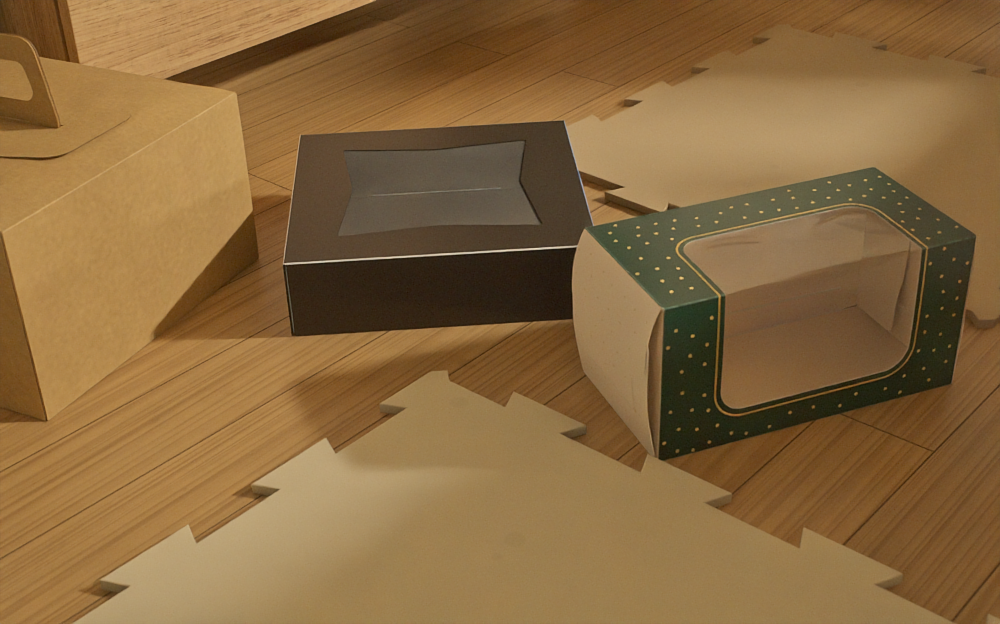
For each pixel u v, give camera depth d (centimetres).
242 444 91.1
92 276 95.1
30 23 117.7
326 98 142.1
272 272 110.9
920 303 89.1
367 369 98.3
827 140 127.1
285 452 90.1
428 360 99.0
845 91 136.9
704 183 120.3
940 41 149.9
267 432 92.1
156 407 95.1
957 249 88.2
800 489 85.1
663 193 118.9
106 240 95.6
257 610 76.4
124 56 118.5
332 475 86.6
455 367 98.1
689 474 85.4
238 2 125.9
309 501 84.4
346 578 78.4
